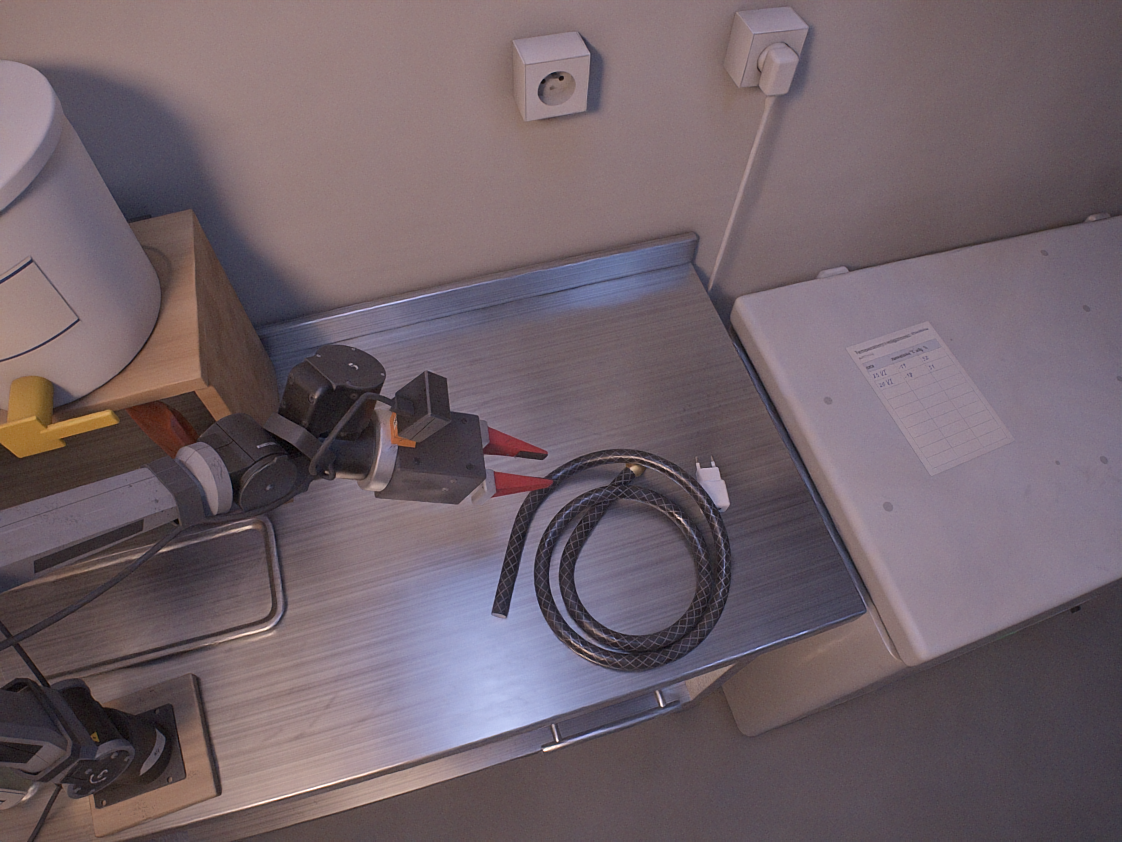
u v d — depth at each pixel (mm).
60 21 524
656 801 1464
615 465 877
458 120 739
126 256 555
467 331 965
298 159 717
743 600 802
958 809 1467
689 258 1030
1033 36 864
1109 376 991
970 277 1069
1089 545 859
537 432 895
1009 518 874
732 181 946
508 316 980
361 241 839
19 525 400
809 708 1156
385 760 705
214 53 595
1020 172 1121
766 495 866
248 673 739
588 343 963
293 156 712
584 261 968
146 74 588
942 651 795
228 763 695
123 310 559
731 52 753
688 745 1521
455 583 798
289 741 709
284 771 695
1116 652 1643
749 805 1465
